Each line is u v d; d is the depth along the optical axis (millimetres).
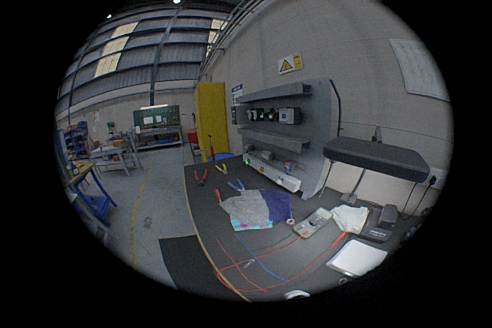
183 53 3547
